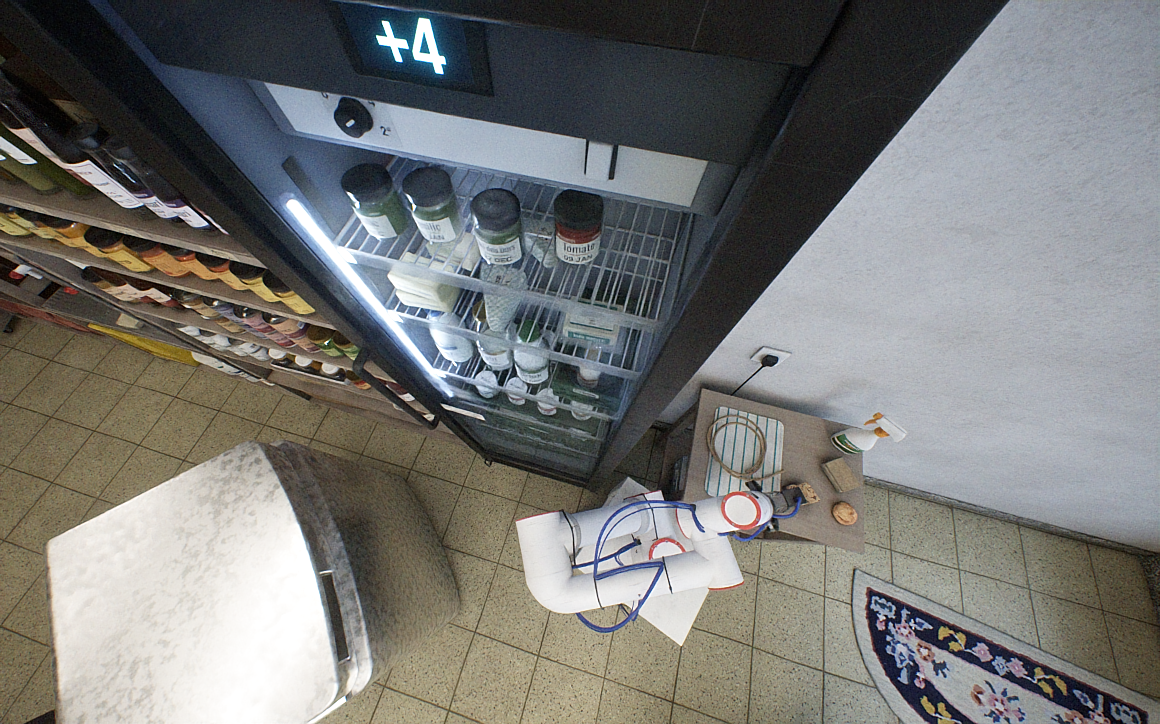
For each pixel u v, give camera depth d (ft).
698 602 4.043
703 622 5.477
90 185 1.911
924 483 5.680
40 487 6.361
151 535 3.079
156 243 2.408
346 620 3.030
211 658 2.737
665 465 5.623
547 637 5.423
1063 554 5.784
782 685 5.170
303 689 2.657
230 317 3.229
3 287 5.159
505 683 5.213
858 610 5.491
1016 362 2.919
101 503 6.245
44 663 5.363
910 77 0.492
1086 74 1.455
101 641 2.786
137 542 3.059
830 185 0.645
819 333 3.259
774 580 5.684
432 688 5.199
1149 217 1.818
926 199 2.028
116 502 6.249
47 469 6.483
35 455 6.585
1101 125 1.573
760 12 0.478
